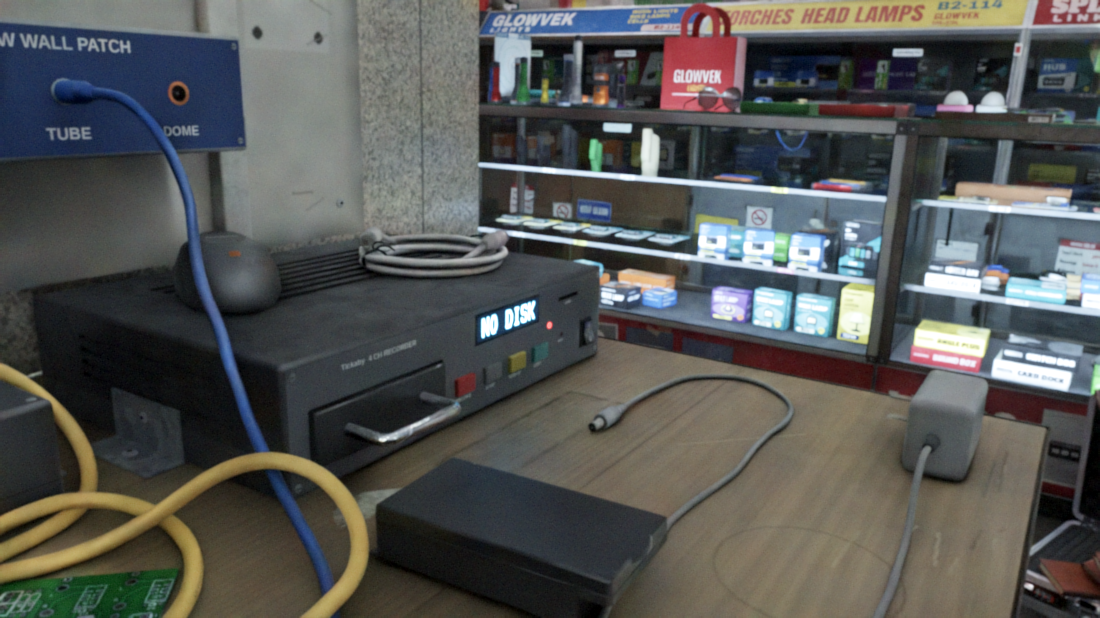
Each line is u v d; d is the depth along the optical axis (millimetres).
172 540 367
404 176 863
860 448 482
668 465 453
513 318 535
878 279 2150
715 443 483
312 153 734
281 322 453
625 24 4038
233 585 335
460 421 506
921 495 427
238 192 658
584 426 503
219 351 405
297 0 695
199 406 422
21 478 371
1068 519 2052
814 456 470
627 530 331
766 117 2222
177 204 633
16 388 389
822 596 338
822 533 387
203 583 336
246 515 390
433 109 884
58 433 474
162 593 326
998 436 505
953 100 2143
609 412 501
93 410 482
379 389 435
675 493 422
